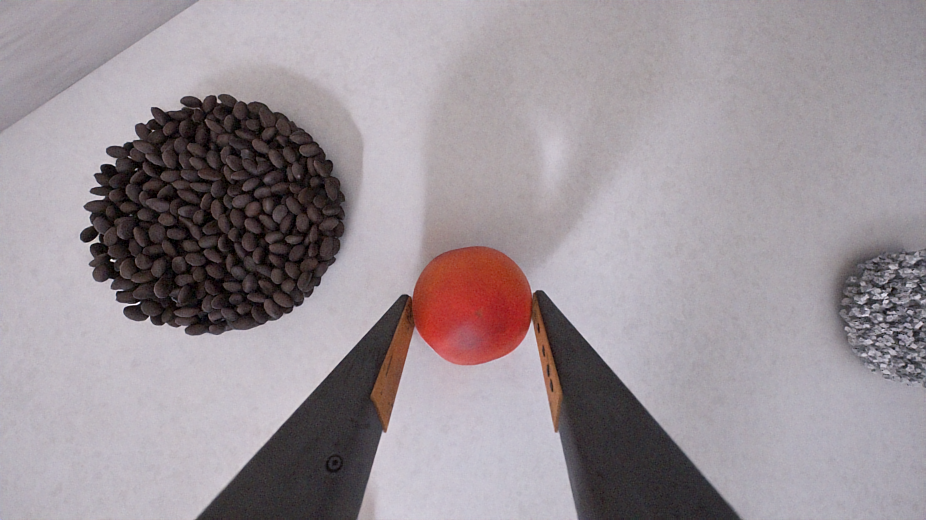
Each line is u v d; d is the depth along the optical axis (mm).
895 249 176
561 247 170
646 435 78
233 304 148
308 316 164
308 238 152
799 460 167
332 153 170
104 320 161
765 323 171
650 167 174
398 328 125
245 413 161
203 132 151
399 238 168
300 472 76
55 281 162
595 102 176
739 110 178
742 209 175
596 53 178
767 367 170
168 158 146
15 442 157
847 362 171
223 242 146
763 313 171
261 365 162
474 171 172
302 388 162
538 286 169
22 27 148
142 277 141
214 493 158
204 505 157
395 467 161
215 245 148
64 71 170
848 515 166
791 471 167
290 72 172
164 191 147
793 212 175
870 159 178
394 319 129
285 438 84
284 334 163
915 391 171
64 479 156
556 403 96
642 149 175
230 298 144
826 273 174
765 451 167
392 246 168
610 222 172
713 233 173
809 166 177
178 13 180
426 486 161
